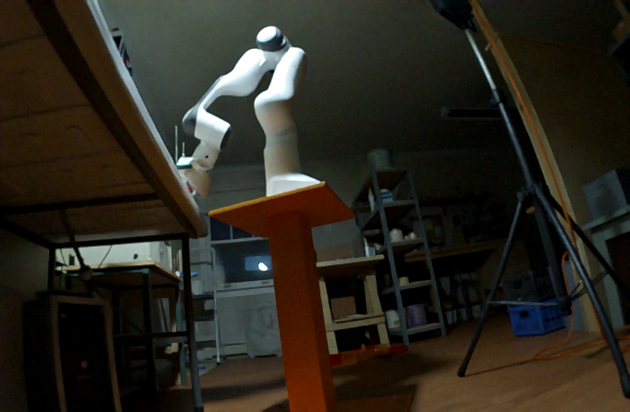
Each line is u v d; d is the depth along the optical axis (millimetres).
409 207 3357
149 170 824
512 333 1937
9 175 727
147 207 1085
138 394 1486
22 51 410
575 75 1653
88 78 492
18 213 887
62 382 705
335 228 4573
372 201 3480
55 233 1189
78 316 835
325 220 1154
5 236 1064
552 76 1610
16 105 525
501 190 5071
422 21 2652
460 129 4530
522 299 1703
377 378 1464
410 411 862
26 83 475
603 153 1475
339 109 3780
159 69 2767
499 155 5297
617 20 2542
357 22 2614
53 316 759
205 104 1229
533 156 5392
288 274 965
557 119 1500
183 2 2181
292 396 865
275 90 1111
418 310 2889
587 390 608
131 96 583
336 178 4821
